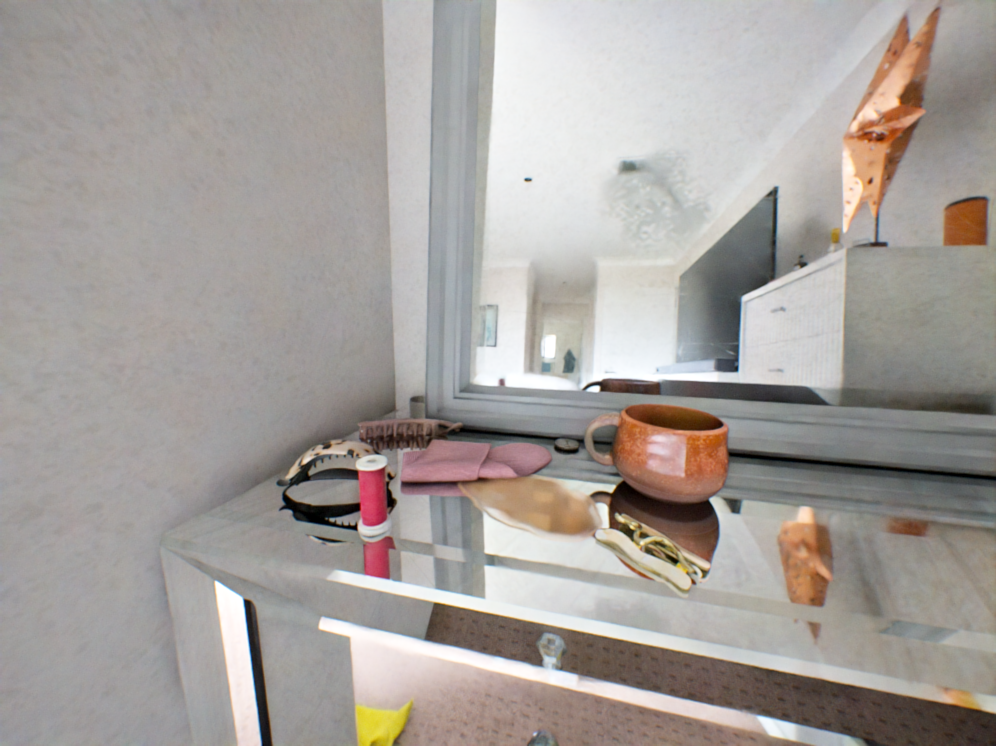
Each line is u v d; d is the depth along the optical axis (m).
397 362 0.635
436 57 0.449
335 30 0.444
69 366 0.223
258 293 0.355
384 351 0.601
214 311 0.313
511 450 0.406
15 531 0.204
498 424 0.464
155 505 0.275
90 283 0.231
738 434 0.405
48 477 0.216
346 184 0.481
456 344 0.473
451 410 0.480
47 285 0.212
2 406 0.197
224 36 0.308
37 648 0.215
